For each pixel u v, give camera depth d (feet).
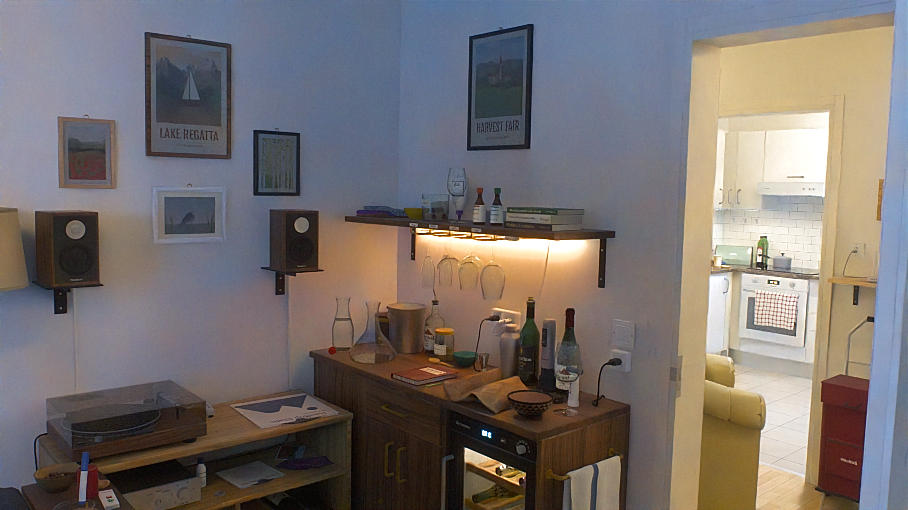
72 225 7.595
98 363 8.495
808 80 12.955
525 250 9.177
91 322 8.409
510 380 8.084
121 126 8.454
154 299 8.864
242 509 9.543
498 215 8.523
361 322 10.888
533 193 9.034
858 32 12.284
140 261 8.720
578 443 7.444
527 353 8.622
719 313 21.623
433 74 10.393
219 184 9.287
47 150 7.967
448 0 10.083
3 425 7.891
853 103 12.399
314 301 10.334
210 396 9.432
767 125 23.020
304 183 10.081
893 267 3.211
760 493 12.706
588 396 8.284
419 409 8.404
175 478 8.032
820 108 12.776
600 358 8.354
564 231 7.744
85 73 8.154
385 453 8.748
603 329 8.305
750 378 20.655
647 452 7.920
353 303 10.768
